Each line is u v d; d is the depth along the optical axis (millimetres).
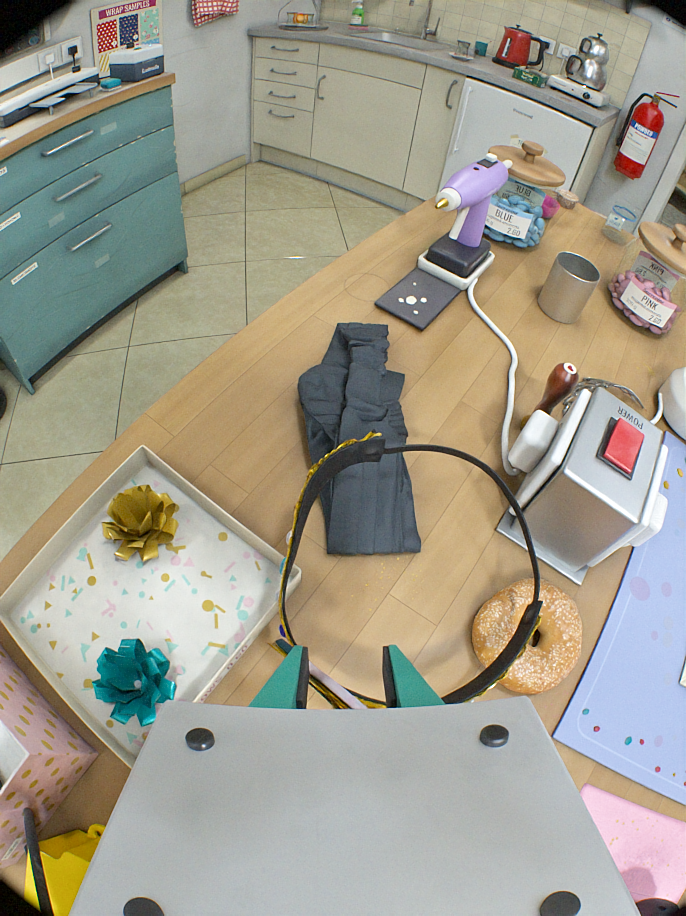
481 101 1491
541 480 331
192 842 57
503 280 562
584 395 345
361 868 55
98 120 1000
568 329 530
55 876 153
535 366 488
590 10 1213
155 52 972
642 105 1388
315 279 519
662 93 1294
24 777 174
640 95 1376
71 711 271
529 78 1365
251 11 1575
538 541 369
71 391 1483
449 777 75
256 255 1935
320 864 56
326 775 77
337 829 63
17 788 170
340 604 342
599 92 1379
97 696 266
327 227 2098
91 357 1568
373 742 86
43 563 314
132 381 1529
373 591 349
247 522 366
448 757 81
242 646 299
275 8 1657
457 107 1601
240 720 92
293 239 2021
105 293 1496
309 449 388
